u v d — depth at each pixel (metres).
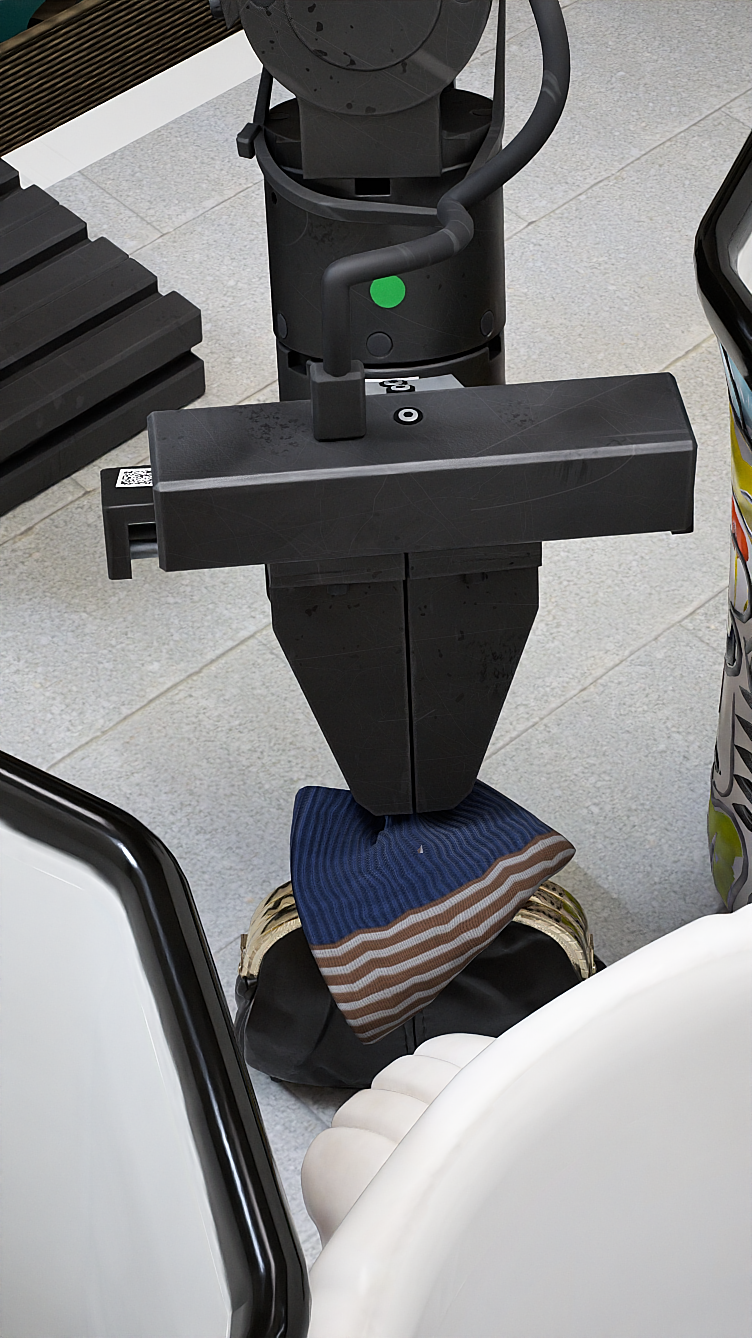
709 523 0.938
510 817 0.732
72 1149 0.582
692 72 1.107
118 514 0.678
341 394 0.611
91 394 0.934
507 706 0.883
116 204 1.051
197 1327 0.485
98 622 0.906
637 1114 0.569
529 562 0.689
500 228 0.658
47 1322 0.644
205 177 1.062
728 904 0.798
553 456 0.615
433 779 0.721
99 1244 0.582
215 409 0.629
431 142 0.625
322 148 0.628
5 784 0.529
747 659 0.716
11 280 0.970
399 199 0.634
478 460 0.614
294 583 0.685
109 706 0.882
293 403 0.630
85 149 1.078
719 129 1.083
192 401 0.977
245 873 0.837
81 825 0.524
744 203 0.643
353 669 0.704
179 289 1.018
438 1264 0.521
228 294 1.016
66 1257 0.615
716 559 0.926
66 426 0.945
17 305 0.951
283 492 0.613
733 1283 0.641
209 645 0.900
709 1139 0.593
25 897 0.538
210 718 0.879
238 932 0.823
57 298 0.954
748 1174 0.610
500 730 0.876
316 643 0.700
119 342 0.938
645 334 1.002
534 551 0.688
